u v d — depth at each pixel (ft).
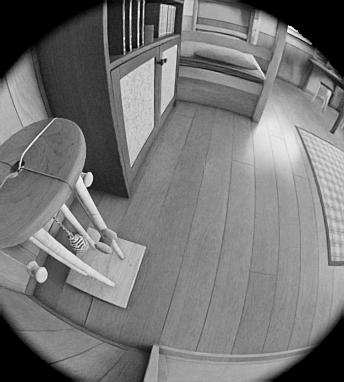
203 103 4.851
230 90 4.267
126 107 2.062
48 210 0.614
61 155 0.755
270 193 3.283
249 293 2.296
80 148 0.783
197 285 2.370
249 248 2.684
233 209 3.052
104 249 1.128
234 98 4.429
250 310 2.150
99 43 1.084
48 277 2.214
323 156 4.183
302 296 2.192
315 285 2.270
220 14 5.849
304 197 3.290
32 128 0.894
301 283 2.322
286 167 3.724
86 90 1.538
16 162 0.761
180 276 2.434
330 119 6.195
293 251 2.648
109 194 3.088
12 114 1.231
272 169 3.640
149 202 3.046
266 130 4.454
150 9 1.848
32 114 1.538
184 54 4.111
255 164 3.672
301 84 7.663
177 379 1.552
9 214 0.570
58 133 0.848
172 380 1.540
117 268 2.359
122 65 1.541
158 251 2.616
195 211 3.000
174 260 2.556
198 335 1.968
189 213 2.974
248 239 2.766
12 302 1.155
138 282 2.352
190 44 5.285
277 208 3.107
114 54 1.564
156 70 2.494
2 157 0.756
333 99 7.144
